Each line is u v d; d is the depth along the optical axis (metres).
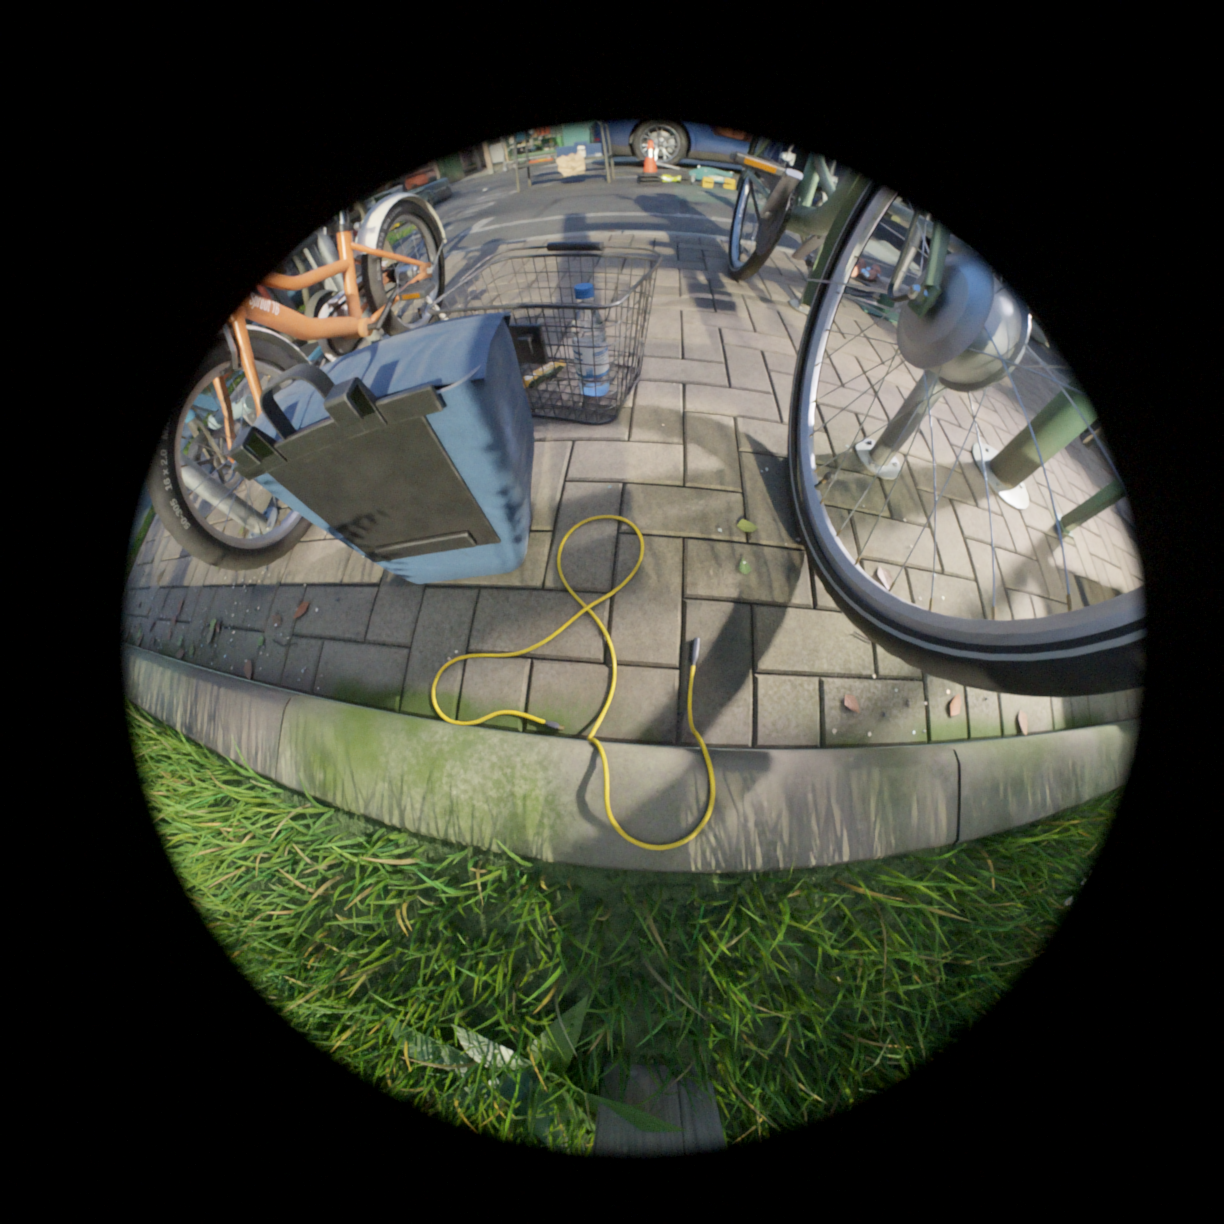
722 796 0.315
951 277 0.149
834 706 0.434
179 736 0.301
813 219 0.338
